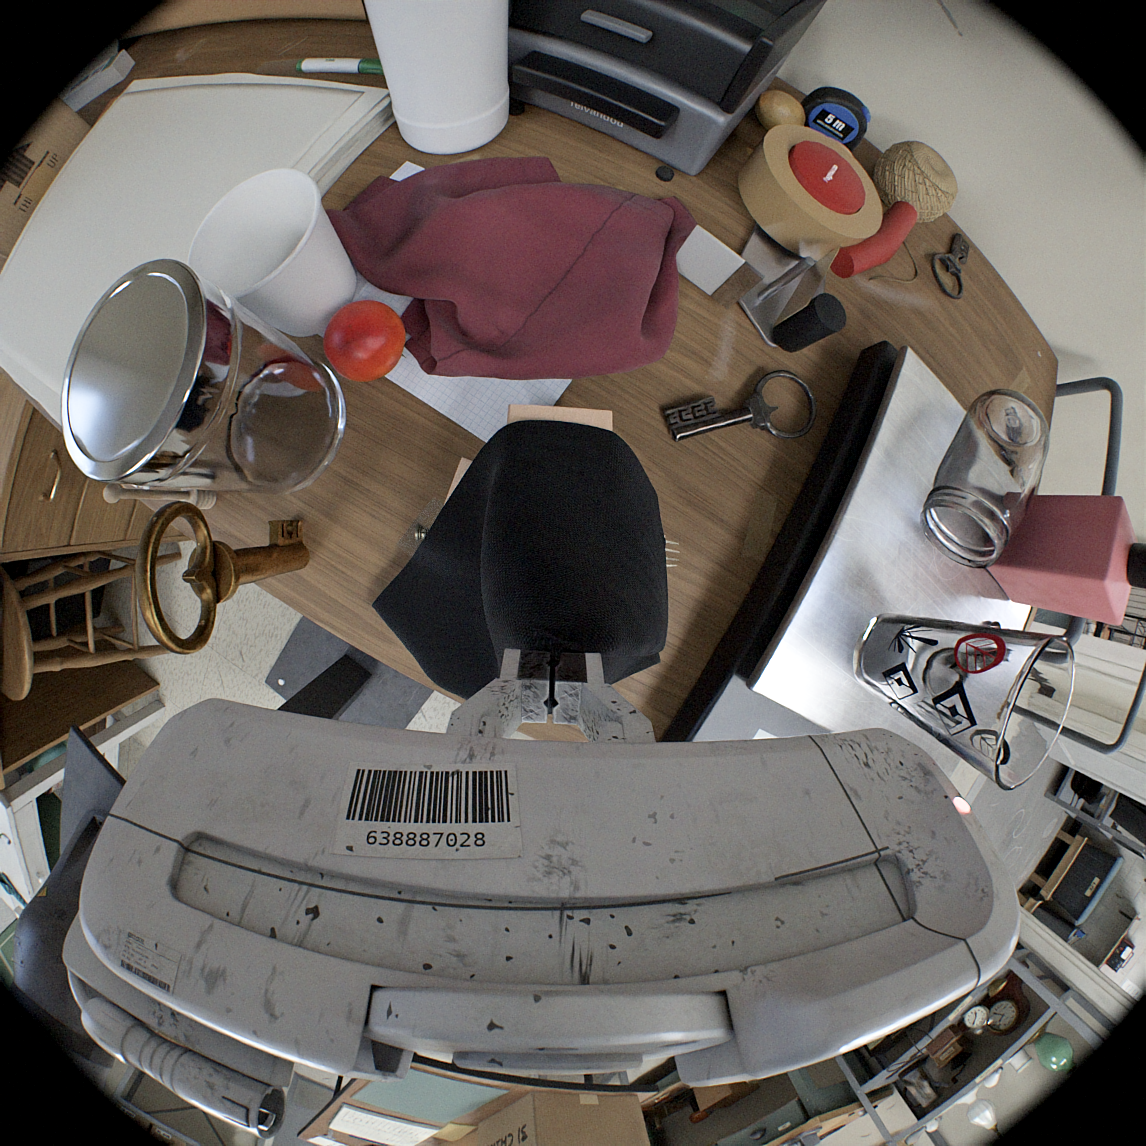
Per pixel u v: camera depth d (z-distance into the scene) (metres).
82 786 0.286
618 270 0.263
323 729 0.088
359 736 0.088
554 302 0.278
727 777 0.087
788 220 0.262
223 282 0.203
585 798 0.081
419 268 0.247
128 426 0.122
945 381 0.338
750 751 0.094
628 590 0.199
